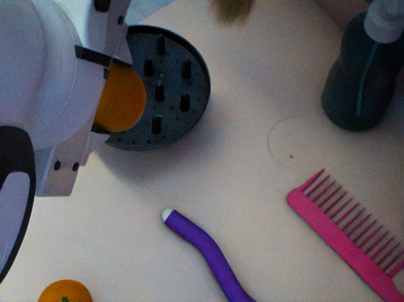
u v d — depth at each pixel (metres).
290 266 0.847
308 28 0.938
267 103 0.908
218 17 0.831
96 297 0.843
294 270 0.846
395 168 0.878
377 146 0.887
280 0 0.951
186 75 0.851
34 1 0.455
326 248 0.852
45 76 0.444
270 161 0.885
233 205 0.870
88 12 0.482
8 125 0.427
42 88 0.447
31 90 0.427
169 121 0.842
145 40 0.873
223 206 0.870
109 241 0.862
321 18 0.942
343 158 0.884
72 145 0.579
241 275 0.846
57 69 0.456
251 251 0.854
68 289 0.795
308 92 0.911
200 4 0.952
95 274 0.851
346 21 0.918
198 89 0.852
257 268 0.848
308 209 0.861
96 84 0.504
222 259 0.835
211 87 0.916
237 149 0.891
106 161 0.891
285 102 0.908
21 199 0.440
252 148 0.891
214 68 0.924
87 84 0.491
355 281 0.840
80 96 0.487
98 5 0.490
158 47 0.856
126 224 0.867
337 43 0.930
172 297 0.841
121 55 0.627
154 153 0.892
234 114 0.905
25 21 0.410
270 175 0.880
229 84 0.917
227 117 0.904
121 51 0.624
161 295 0.842
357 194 0.870
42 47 0.427
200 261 0.852
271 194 0.873
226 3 0.804
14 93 0.413
